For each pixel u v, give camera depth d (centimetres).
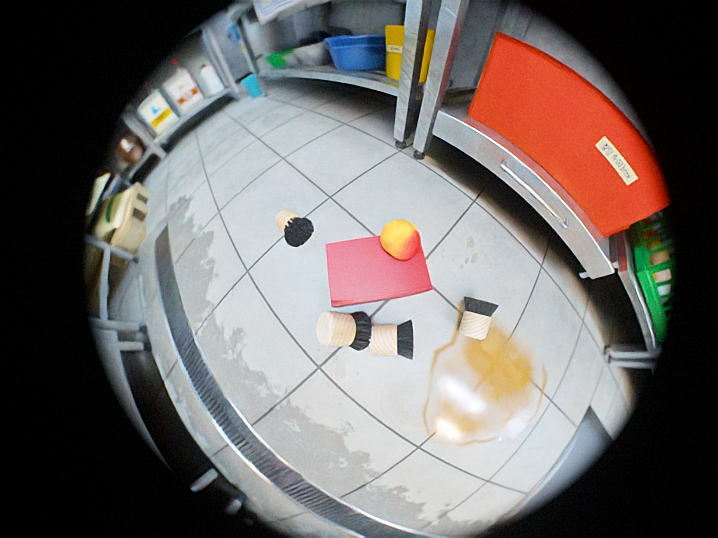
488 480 17.5
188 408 20.7
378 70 40.9
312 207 41.6
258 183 45.0
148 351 22.8
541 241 40.6
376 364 30.2
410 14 12.8
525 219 42.9
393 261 32.5
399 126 42.2
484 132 30.0
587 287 35.6
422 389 28.4
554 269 37.6
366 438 24.4
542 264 38.0
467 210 42.6
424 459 22.2
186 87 42.7
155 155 64.2
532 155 27.7
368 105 62.6
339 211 41.2
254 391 26.3
